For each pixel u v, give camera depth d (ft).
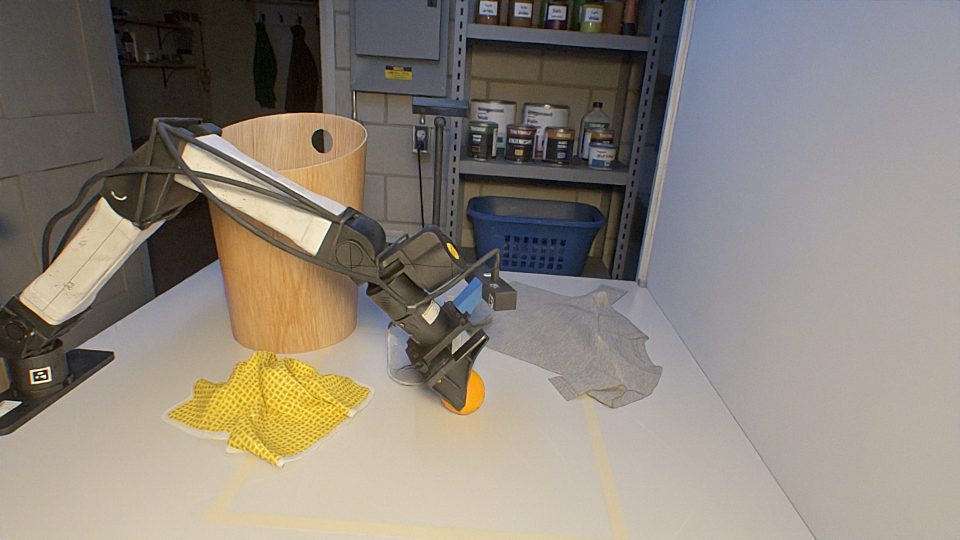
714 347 2.908
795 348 2.144
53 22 6.040
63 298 2.172
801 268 2.146
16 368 2.274
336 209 2.099
